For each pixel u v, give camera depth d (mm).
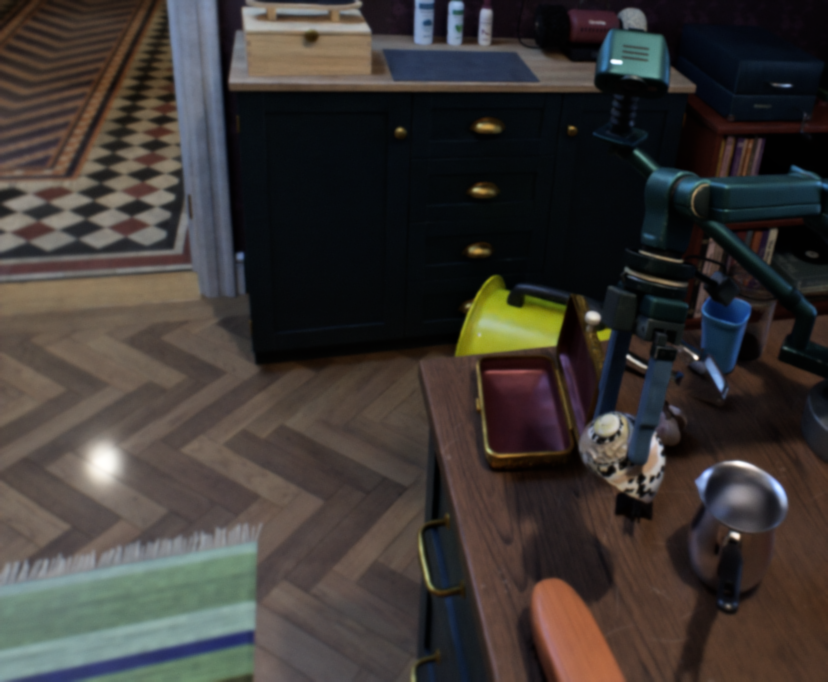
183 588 1735
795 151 3247
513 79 2247
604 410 807
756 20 2936
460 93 2200
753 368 1196
